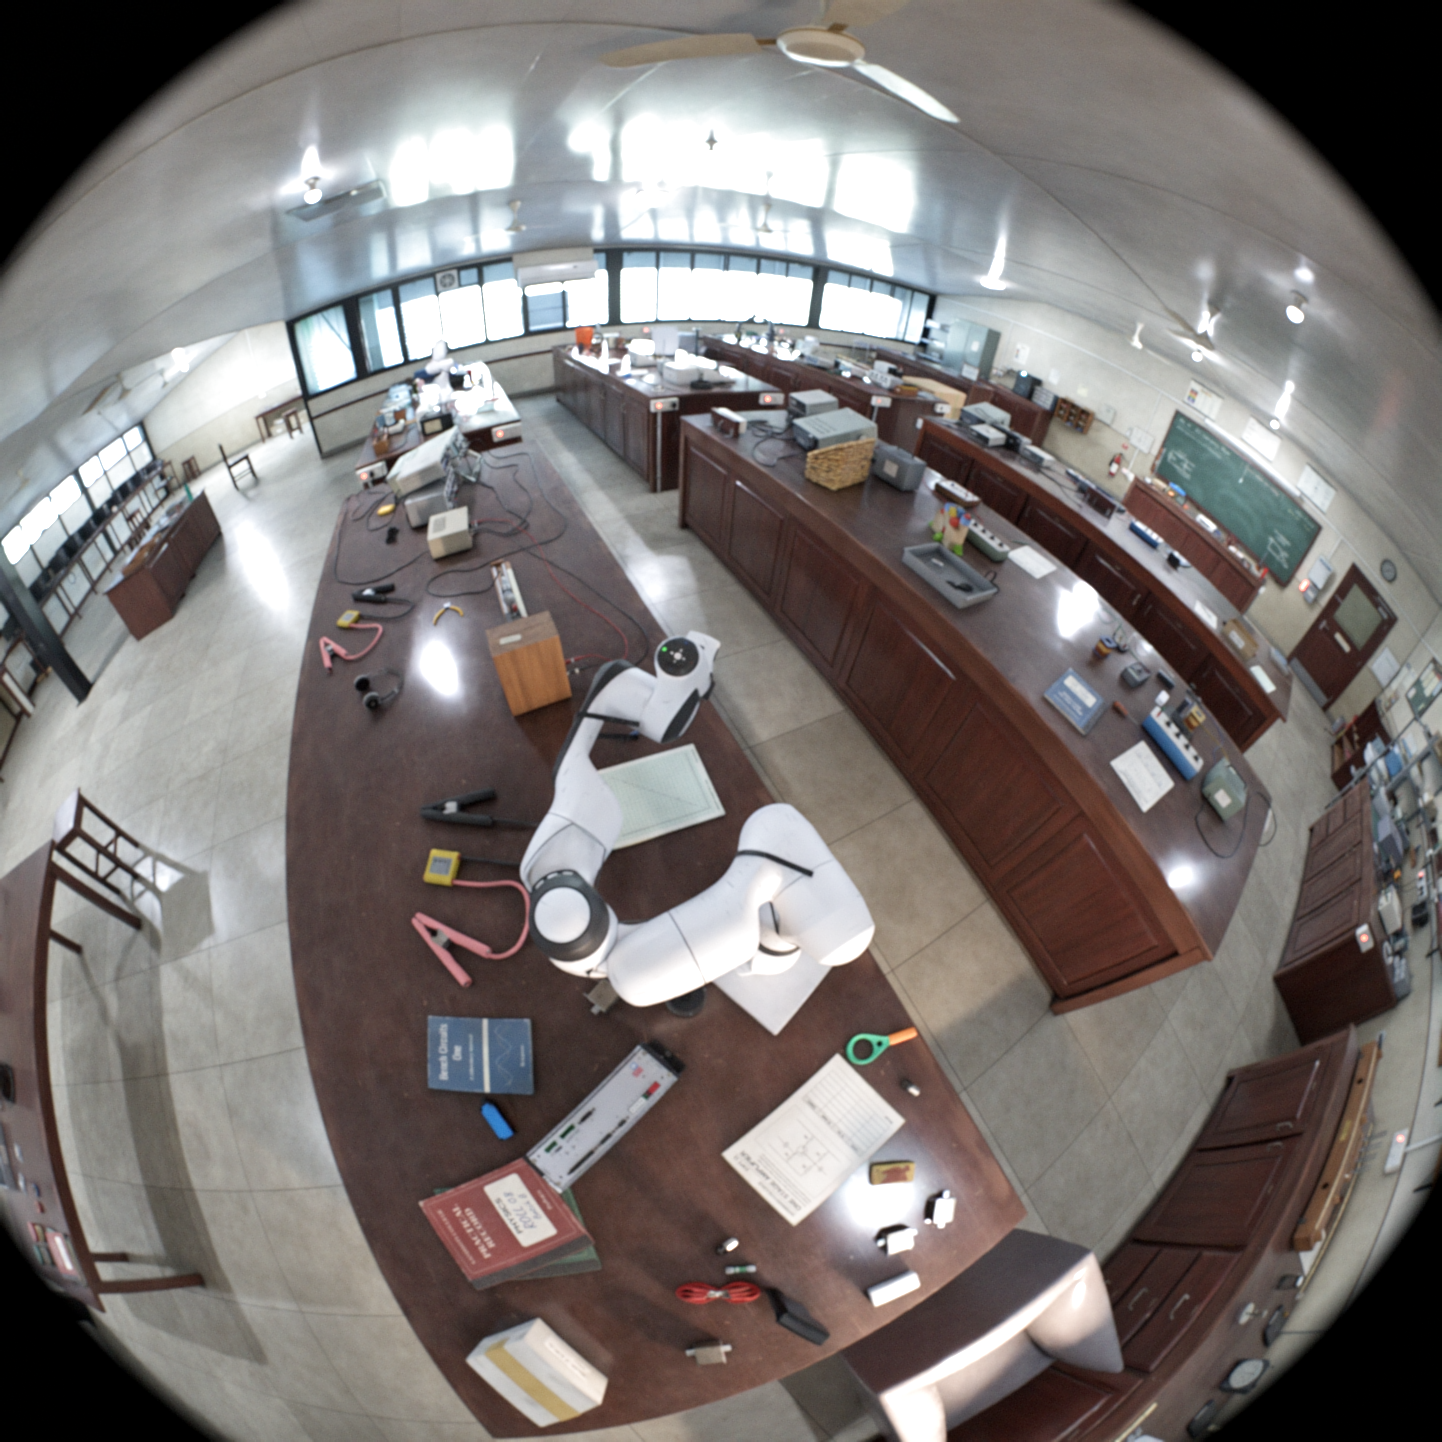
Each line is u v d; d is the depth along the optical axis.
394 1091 0.697
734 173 2.306
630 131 1.341
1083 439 6.117
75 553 2.963
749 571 2.920
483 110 0.752
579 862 0.659
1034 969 1.726
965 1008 1.643
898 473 2.296
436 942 0.879
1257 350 1.159
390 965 0.855
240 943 1.513
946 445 3.546
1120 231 1.022
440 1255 0.498
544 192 2.531
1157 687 1.577
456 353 5.156
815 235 4.395
